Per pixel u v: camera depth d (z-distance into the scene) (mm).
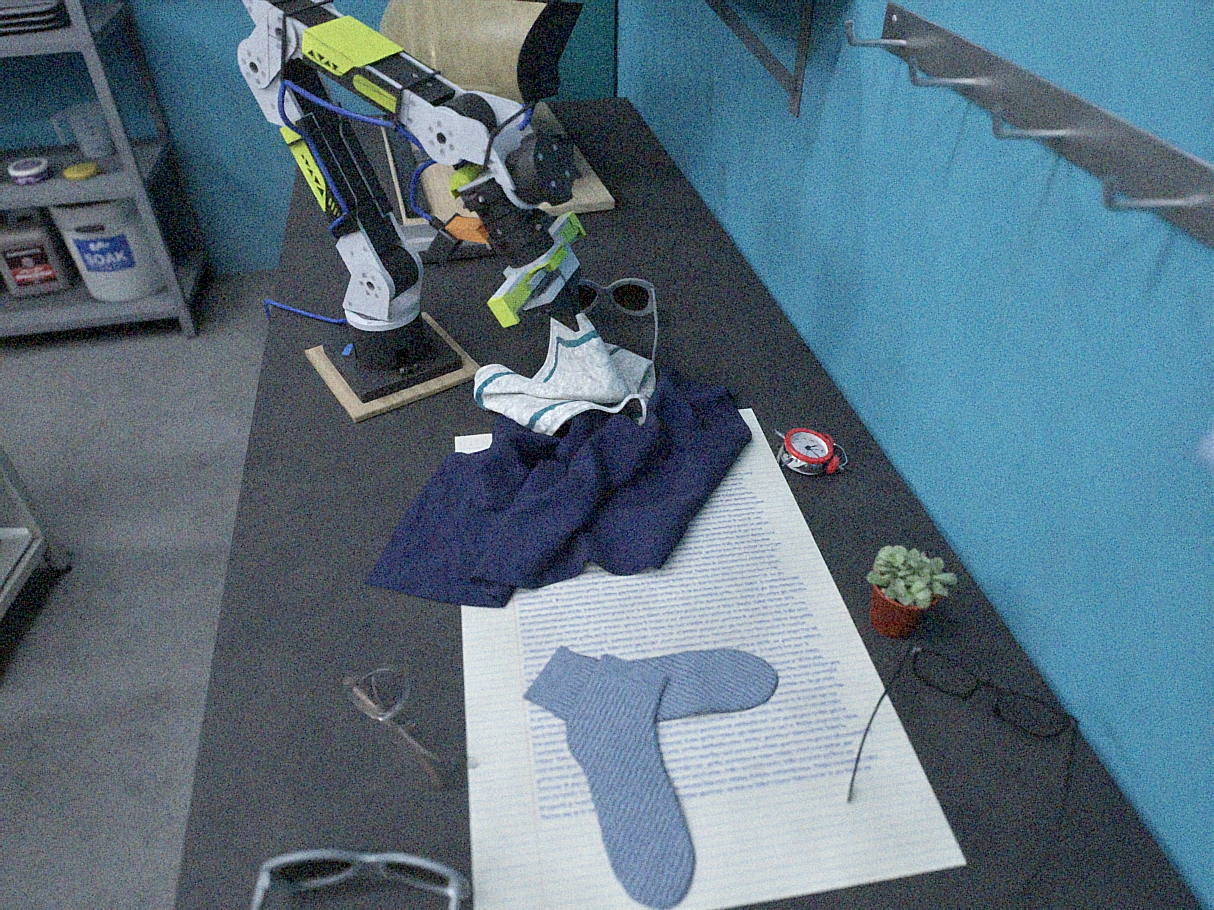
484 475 912
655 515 886
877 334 1002
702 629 802
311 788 678
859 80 959
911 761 698
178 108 2784
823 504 933
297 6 863
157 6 2582
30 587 2002
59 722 1725
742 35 1056
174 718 1736
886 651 783
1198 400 571
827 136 1056
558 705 734
